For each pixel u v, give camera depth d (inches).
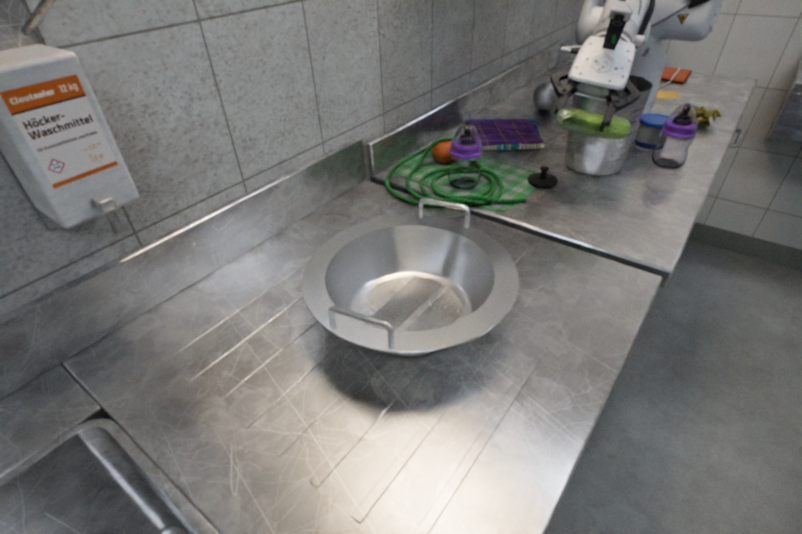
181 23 24.21
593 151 37.98
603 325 25.25
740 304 74.86
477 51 49.70
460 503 17.95
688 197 35.81
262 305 27.84
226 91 27.67
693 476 52.77
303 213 35.73
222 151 28.91
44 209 20.31
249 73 28.48
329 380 23.05
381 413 21.30
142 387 23.22
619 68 31.64
